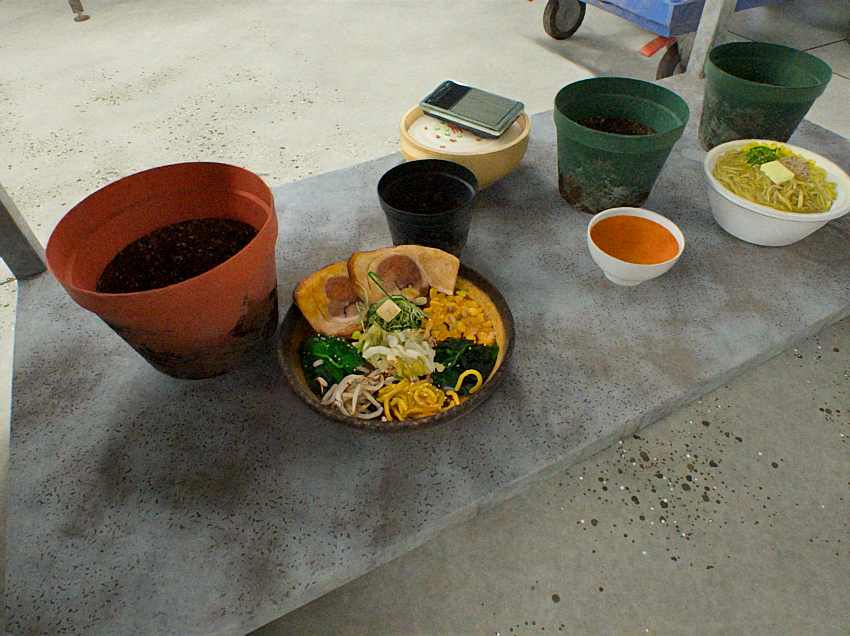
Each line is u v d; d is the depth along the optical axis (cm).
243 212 58.8
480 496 46.0
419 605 60.3
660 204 74.4
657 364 55.2
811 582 60.3
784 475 69.5
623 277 59.9
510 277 64.9
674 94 69.3
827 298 60.9
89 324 61.6
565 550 64.0
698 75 102.3
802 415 75.6
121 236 56.6
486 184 74.2
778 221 62.1
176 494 46.9
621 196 69.4
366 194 78.1
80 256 51.9
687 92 98.4
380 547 43.3
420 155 70.3
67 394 54.7
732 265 65.3
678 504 67.4
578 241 69.3
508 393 53.3
